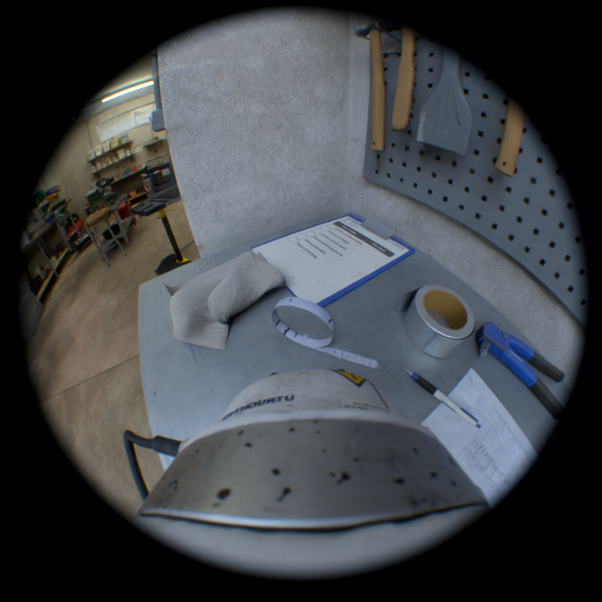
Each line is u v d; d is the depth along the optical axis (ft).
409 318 0.933
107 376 3.365
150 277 5.930
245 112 1.055
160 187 13.510
